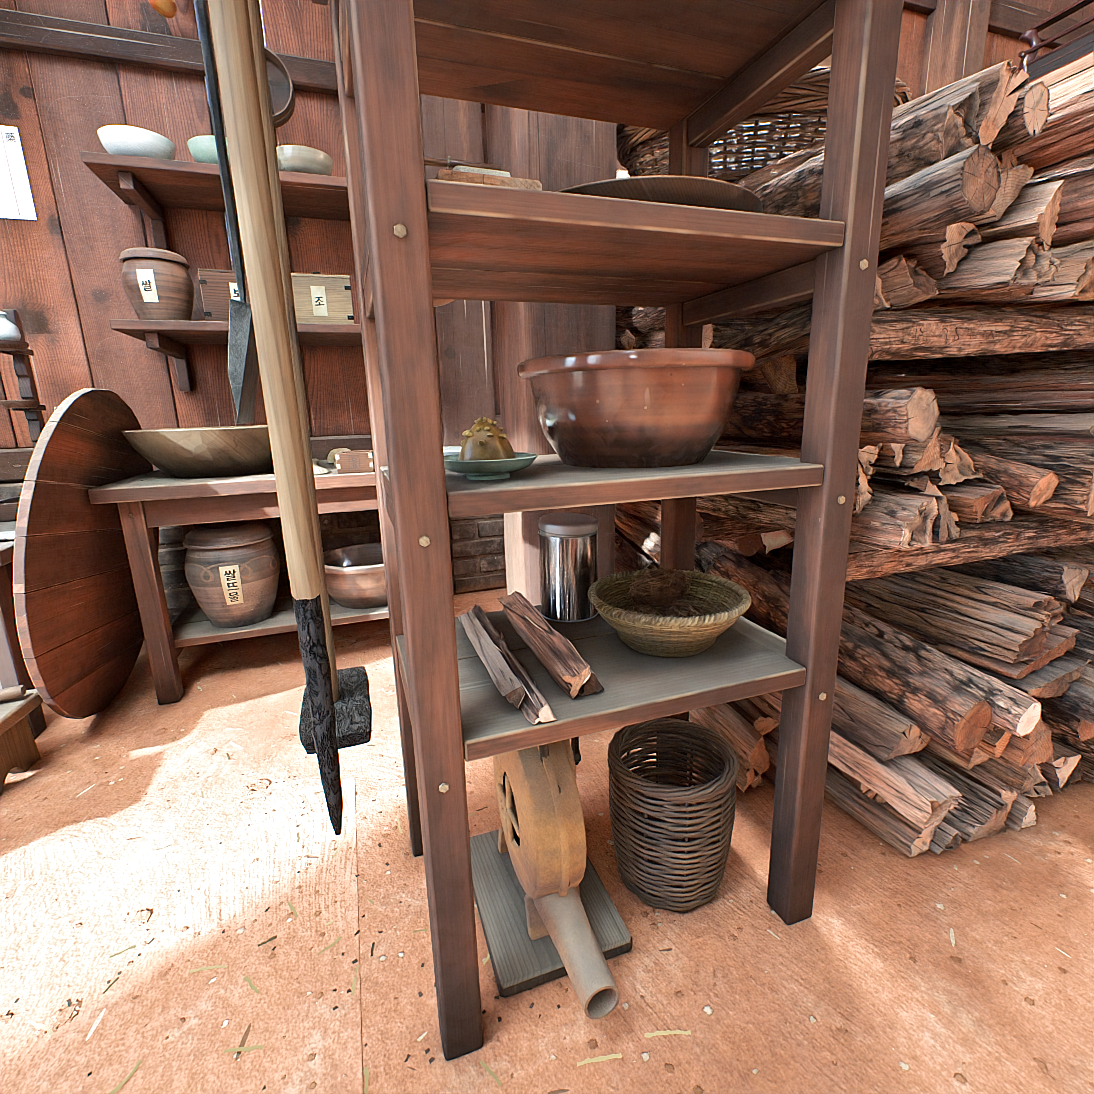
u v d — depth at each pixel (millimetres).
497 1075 560
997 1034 584
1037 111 611
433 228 446
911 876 780
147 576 1245
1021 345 741
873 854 820
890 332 655
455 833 519
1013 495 776
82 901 776
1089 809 897
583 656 676
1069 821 873
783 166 819
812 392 585
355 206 637
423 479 442
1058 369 942
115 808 964
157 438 1217
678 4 531
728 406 597
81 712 1176
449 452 631
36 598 983
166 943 710
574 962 584
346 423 1855
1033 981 635
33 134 1460
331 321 1527
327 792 507
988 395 917
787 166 812
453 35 566
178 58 1491
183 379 1656
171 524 1250
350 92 604
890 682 786
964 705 712
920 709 745
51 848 875
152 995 647
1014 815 866
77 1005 638
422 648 471
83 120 1485
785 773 683
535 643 637
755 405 791
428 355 424
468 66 617
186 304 1457
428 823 507
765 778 993
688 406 558
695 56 611
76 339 1576
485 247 502
